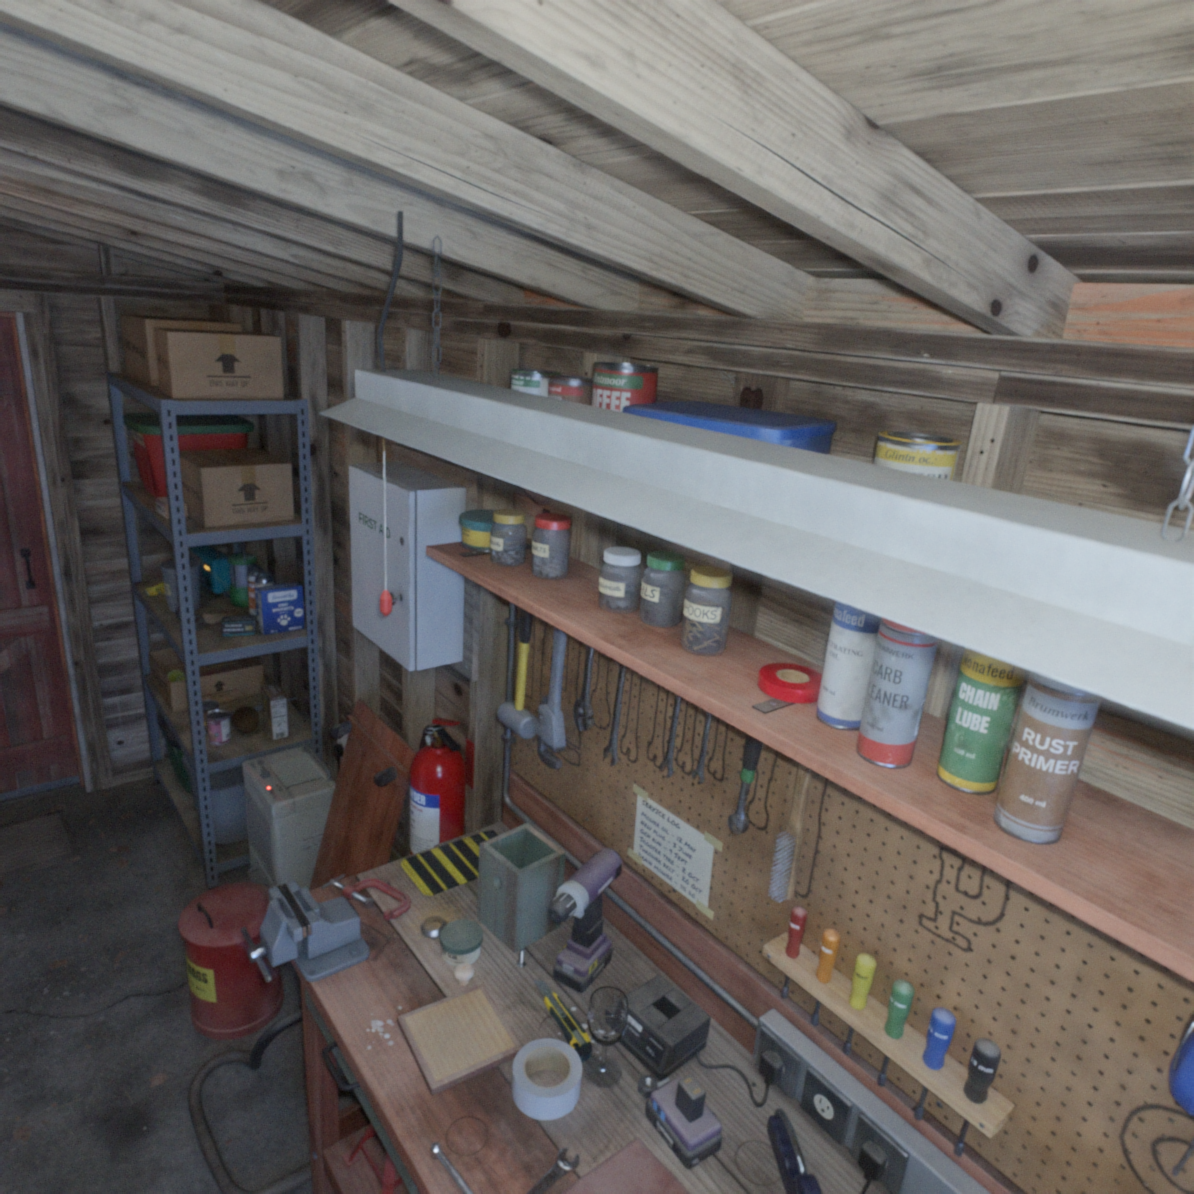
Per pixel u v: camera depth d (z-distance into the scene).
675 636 1.342
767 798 1.369
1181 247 0.837
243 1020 2.490
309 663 3.077
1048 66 0.563
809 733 1.052
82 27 0.679
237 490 2.799
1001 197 0.812
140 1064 2.390
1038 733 0.826
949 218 0.811
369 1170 1.869
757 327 1.276
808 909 1.334
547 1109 1.333
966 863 1.101
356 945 1.652
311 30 0.781
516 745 1.997
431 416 1.084
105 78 1.015
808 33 0.592
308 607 3.010
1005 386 0.996
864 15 0.553
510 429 0.941
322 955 1.621
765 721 1.075
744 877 1.440
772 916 1.400
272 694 3.101
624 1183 1.241
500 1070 1.425
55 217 2.300
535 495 1.744
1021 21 0.520
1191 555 0.461
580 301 1.534
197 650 2.851
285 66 0.777
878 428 1.245
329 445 2.989
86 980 2.661
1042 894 0.803
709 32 0.578
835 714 1.064
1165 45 0.510
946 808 0.906
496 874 1.680
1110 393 0.909
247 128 1.123
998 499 0.585
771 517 0.662
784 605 1.435
